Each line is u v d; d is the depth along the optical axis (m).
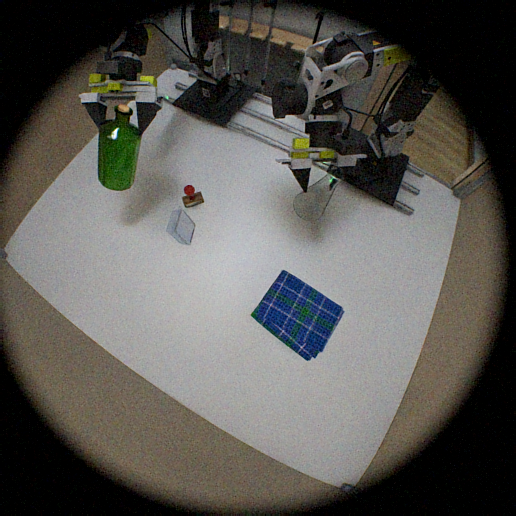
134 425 0.349
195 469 0.324
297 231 0.662
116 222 0.665
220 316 0.590
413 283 0.620
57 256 0.633
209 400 0.532
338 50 0.329
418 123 1.909
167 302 0.599
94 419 0.302
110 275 0.618
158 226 0.662
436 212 0.689
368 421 0.517
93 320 0.582
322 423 0.517
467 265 0.549
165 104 0.810
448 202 0.702
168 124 0.779
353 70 0.334
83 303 0.594
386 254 0.645
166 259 0.634
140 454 0.290
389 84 2.068
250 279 0.620
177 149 0.745
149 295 0.604
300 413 0.524
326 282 0.619
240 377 0.548
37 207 0.681
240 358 0.561
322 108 0.419
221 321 0.587
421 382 0.503
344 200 0.694
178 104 0.774
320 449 0.499
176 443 0.367
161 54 0.806
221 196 0.693
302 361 0.560
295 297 0.589
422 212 0.688
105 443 0.268
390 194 0.674
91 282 0.612
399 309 0.599
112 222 0.665
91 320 0.582
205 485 0.296
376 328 0.584
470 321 0.453
